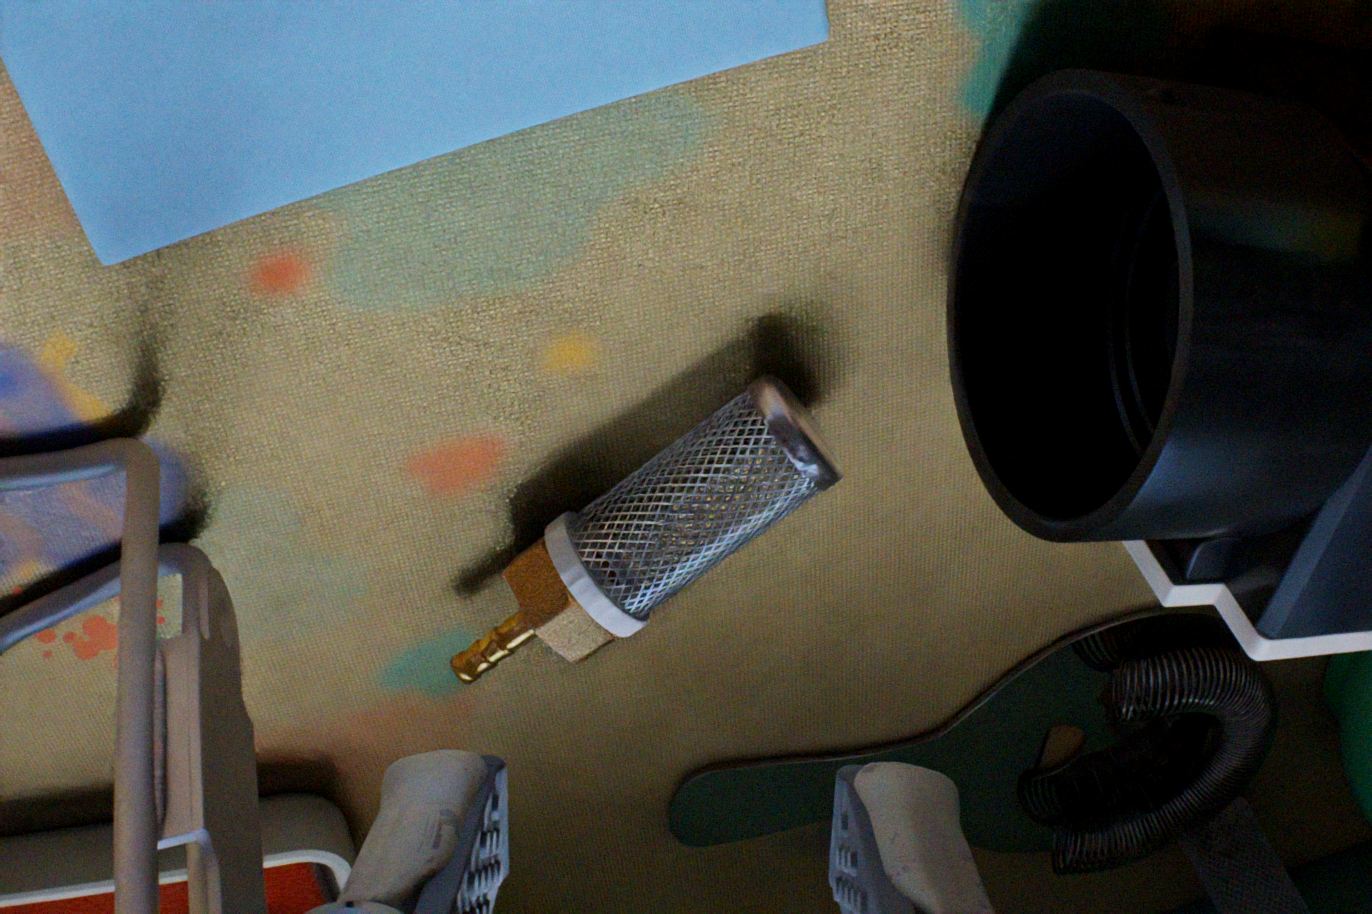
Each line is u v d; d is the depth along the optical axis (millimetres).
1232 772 385
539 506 293
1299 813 450
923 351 292
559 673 324
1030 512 247
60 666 289
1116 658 366
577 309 266
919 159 263
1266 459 218
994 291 273
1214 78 255
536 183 248
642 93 242
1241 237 206
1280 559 241
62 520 267
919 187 267
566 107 230
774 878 396
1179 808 395
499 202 249
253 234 241
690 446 277
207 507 274
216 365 255
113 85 208
